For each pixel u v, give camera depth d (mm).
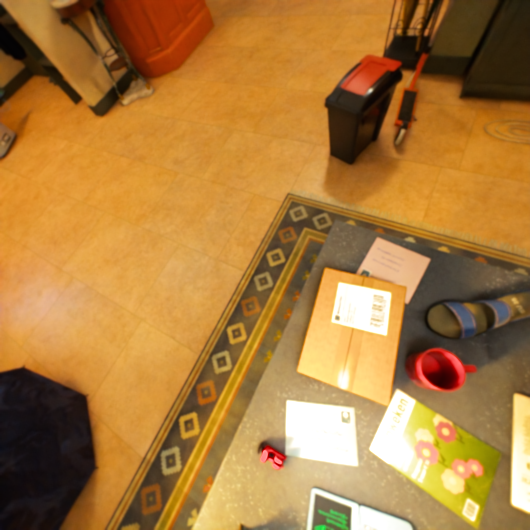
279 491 555
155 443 1360
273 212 1804
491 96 1771
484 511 476
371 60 1473
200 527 560
